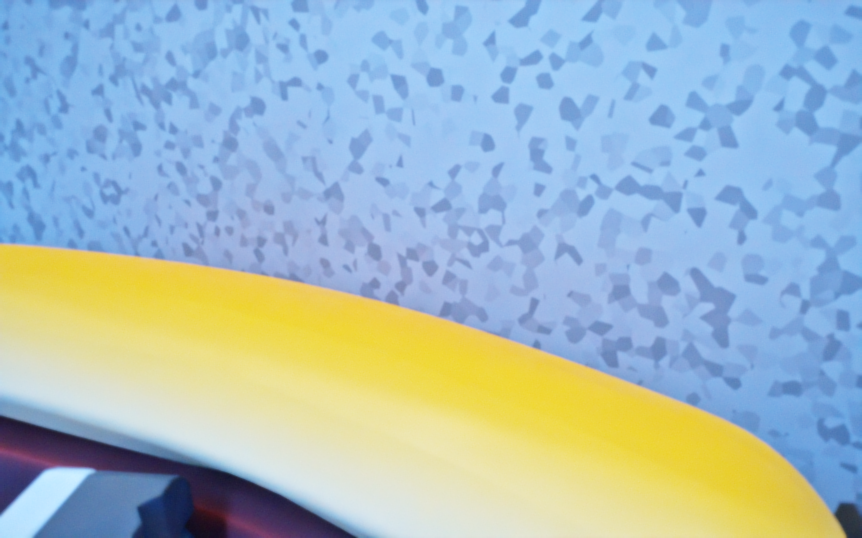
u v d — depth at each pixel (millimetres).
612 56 88
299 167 113
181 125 121
